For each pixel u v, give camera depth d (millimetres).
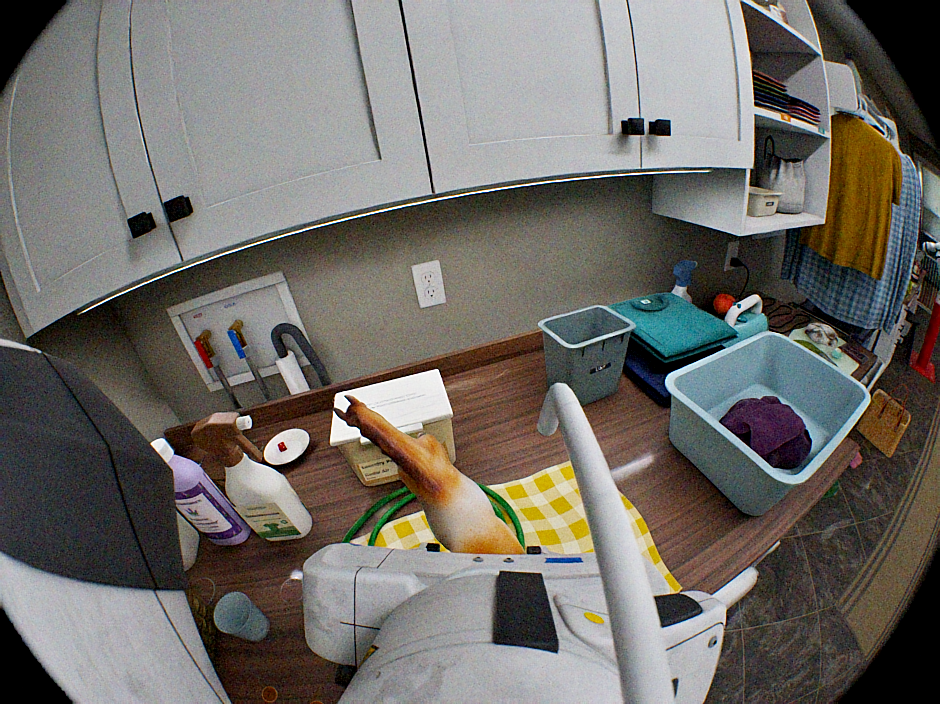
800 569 913
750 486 393
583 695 50
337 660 126
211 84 300
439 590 103
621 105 435
